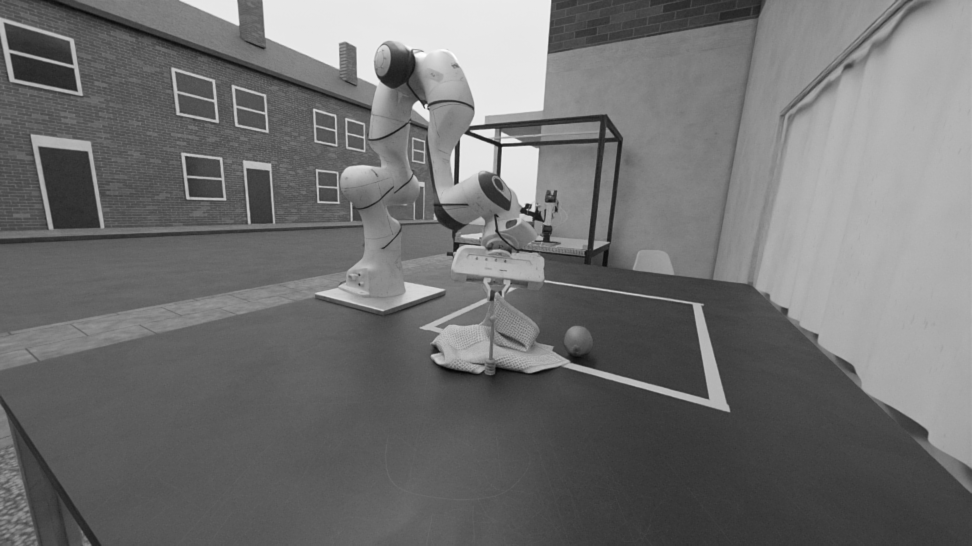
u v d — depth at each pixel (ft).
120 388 1.755
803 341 2.863
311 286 14.681
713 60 9.768
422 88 2.770
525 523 1.108
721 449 1.499
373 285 3.406
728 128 9.825
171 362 2.043
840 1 3.869
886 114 2.346
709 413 1.766
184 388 1.780
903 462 1.469
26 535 3.755
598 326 3.006
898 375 1.887
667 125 10.528
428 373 2.049
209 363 2.051
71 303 11.701
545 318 3.158
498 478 1.285
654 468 1.371
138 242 25.697
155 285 14.360
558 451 1.442
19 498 4.193
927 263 1.789
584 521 1.124
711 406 1.830
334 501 1.157
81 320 9.830
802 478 1.353
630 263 11.607
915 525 1.165
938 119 1.869
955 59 1.823
